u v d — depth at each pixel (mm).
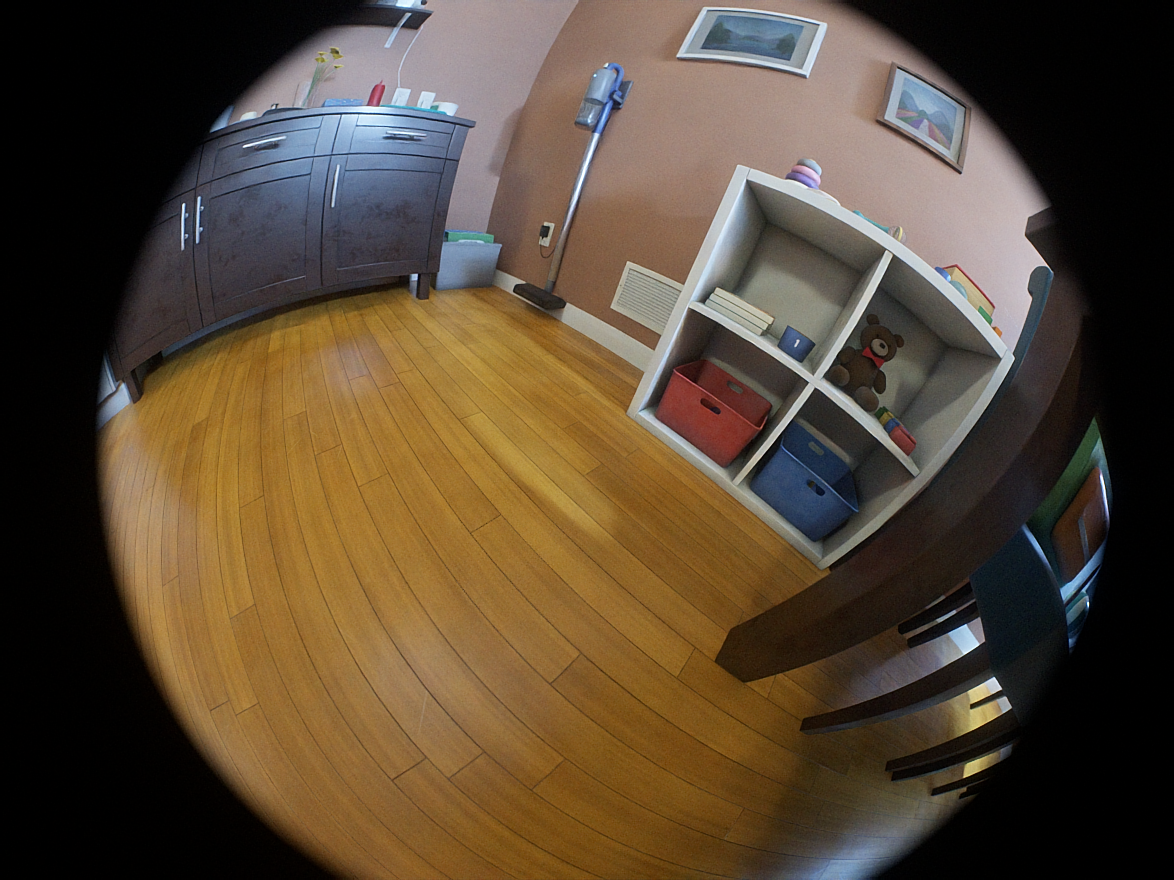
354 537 331
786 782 201
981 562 102
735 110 461
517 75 627
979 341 230
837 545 558
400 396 579
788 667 283
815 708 314
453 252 1074
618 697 303
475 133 818
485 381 725
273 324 588
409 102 467
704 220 734
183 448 185
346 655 215
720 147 571
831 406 711
